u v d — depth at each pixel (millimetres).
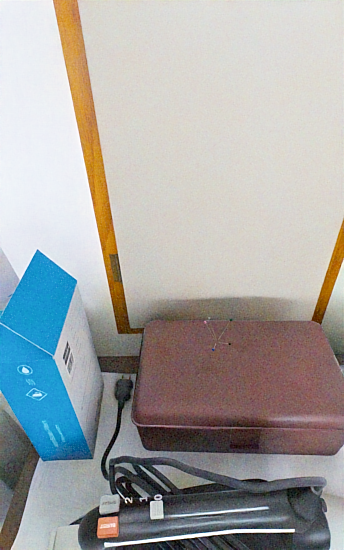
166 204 512
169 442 464
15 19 404
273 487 258
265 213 520
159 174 484
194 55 394
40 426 421
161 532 287
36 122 475
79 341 439
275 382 453
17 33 412
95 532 290
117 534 279
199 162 472
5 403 579
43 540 405
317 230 537
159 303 639
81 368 442
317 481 263
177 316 660
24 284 362
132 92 419
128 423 525
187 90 417
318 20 373
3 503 527
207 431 437
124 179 489
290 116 434
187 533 289
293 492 300
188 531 288
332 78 407
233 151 462
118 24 377
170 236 547
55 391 378
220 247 559
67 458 477
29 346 348
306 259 572
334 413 415
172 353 499
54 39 415
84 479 459
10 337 351
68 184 532
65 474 464
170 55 395
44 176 524
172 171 481
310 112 431
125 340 759
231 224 532
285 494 303
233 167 476
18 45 420
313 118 435
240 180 487
